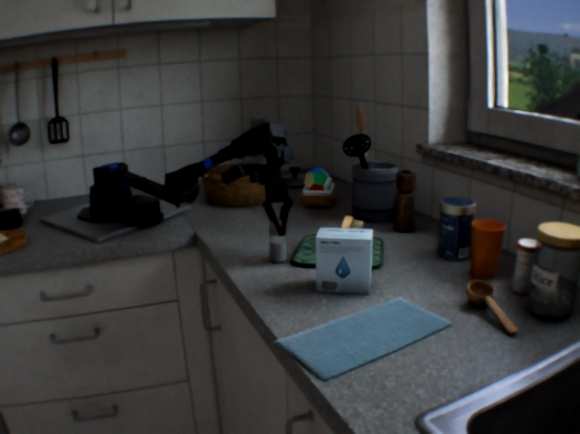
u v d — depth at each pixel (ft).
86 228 4.229
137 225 4.251
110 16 4.233
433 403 1.896
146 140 5.773
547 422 2.056
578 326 2.334
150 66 5.555
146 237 4.077
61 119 5.213
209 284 4.249
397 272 3.239
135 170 5.816
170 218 4.588
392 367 2.185
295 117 6.382
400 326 2.532
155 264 4.186
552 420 2.073
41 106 5.195
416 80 4.285
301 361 2.259
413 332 2.465
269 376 2.943
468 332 2.428
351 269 2.917
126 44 5.378
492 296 2.639
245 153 3.584
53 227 4.418
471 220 3.320
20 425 4.056
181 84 5.748
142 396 4.458
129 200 4.406
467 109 4.253
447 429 1.714
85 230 4.174
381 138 4.994
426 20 3.999
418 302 2.804
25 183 5.345
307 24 6.120
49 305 3.919
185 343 4.477
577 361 2.038
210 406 4.756
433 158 4.267
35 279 3.821
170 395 4.563
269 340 2.615
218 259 3.569
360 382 2.090
